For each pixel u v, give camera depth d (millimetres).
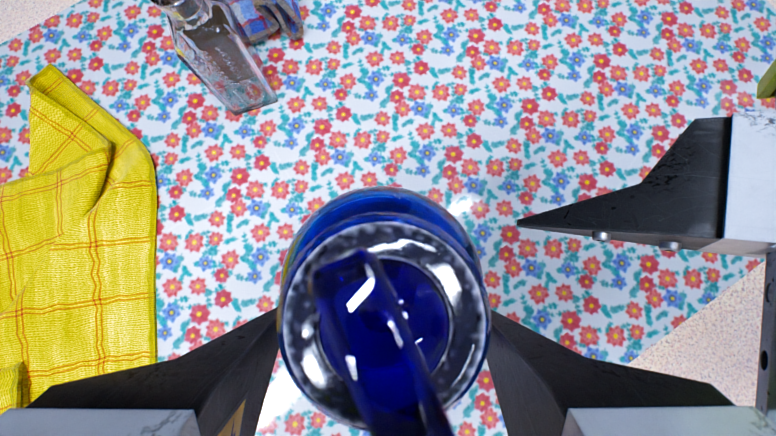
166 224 297
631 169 306
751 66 322
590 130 312
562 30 328
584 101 316
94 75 320
